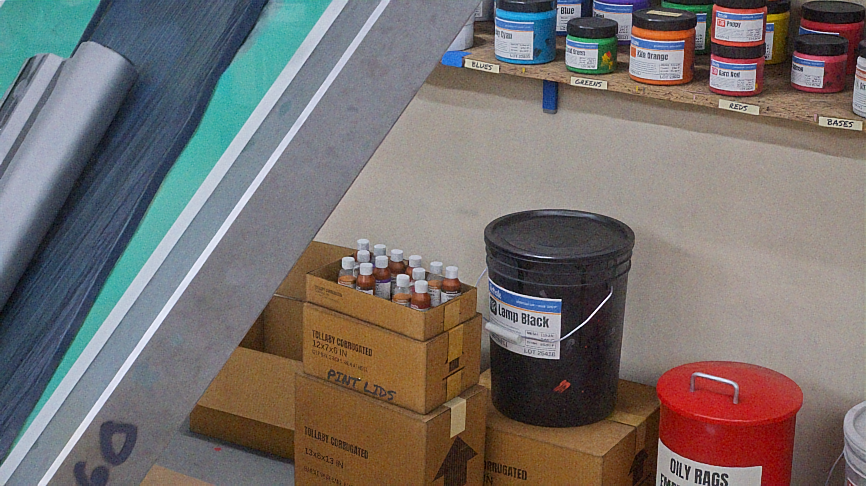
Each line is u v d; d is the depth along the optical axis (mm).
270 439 3787
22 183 863
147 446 684
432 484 3266
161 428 685
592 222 3480
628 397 3542
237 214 671
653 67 2985
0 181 875
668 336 3580
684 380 3259
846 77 3062
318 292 3307
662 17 2983
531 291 3303
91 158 895
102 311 792
